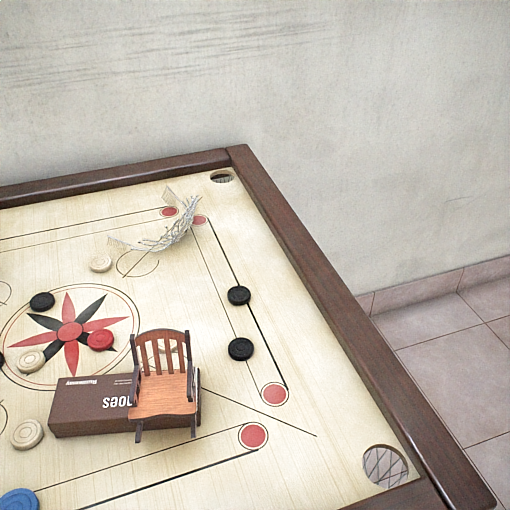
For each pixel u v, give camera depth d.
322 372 0.565
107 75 0.813
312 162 1.064
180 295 0.660
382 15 0.909
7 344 0.599
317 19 0.872
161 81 0.848
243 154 0.903
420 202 1.258
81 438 0.507
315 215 1.164
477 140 1.189
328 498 0.460
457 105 1.101
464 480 0.453
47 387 0.553
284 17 0.851
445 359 1.360
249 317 0.629
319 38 0.895
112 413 0.494
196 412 0.456
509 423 1.214
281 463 0.485
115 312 0.638
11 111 0.798
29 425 0.509
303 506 0.455
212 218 0.788
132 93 0.845
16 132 0.821
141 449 0.497
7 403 0.538
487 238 1.453
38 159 0.861
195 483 0.471
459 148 1.186
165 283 0.677
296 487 0.468
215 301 0.651
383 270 1.382
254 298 0.655
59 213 0.802
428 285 1.484
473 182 1.279
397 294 1.459
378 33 0.928
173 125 0.905
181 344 0.478
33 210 0.808
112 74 0.814
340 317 0.603
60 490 0.467
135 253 0.725
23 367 0.564
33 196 0.815
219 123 0.934
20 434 0.502
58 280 0.683
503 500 1.076
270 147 1.005
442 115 1.104
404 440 0.489
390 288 1.431
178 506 0.455
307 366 0.572
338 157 1.080
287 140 1.008
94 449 0.498
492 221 1.409
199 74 0.863
